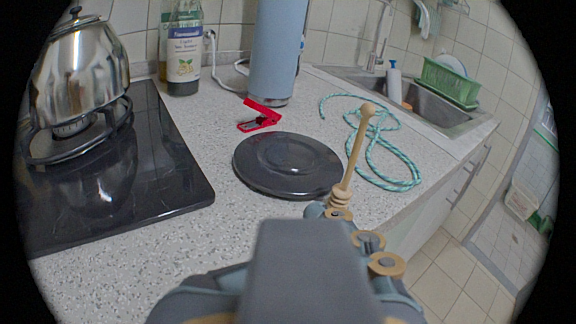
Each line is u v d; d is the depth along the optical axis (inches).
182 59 14.79
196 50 15.08
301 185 9.78
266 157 10.92
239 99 17.25
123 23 16.18
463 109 32.17
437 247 53.78
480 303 38.74
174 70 15.17
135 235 7.07
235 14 22.68
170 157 10.23
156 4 17.09
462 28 40.01
